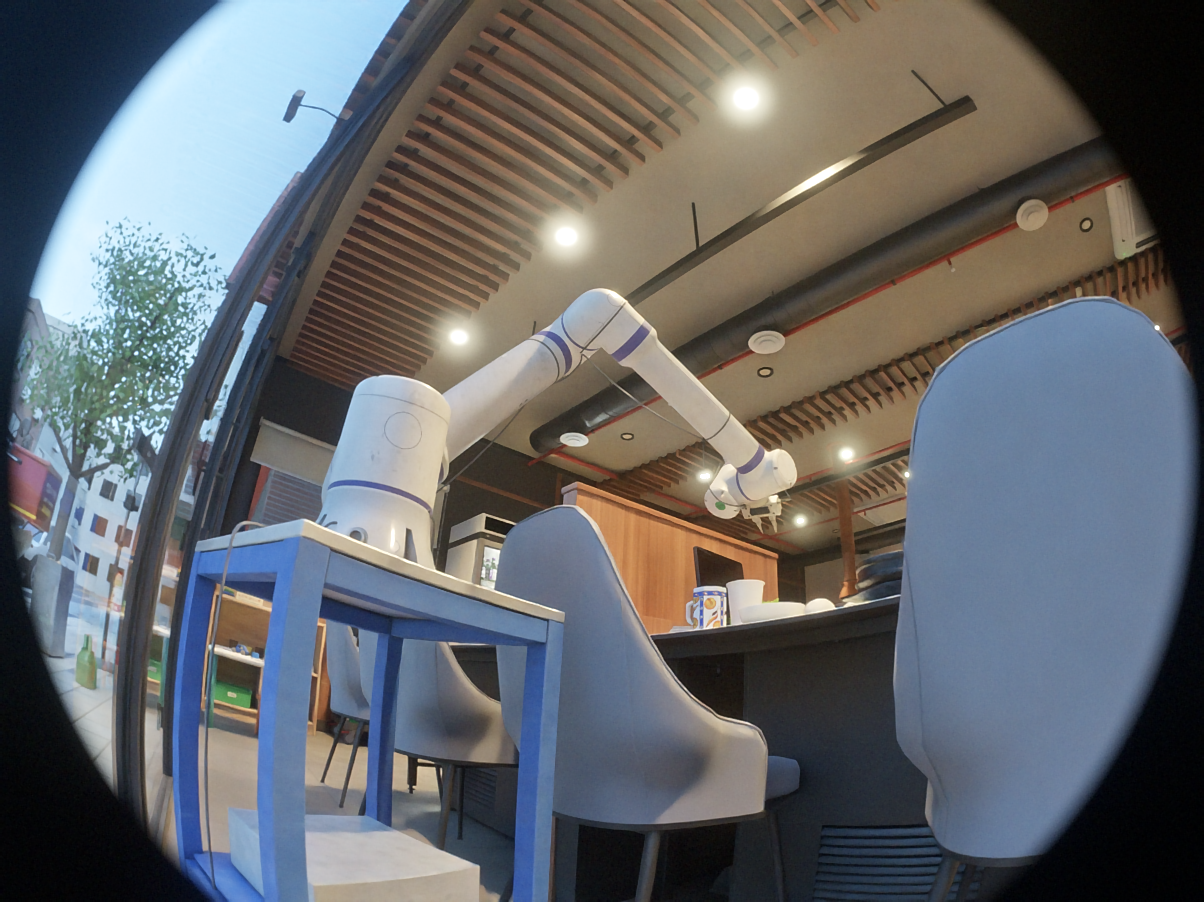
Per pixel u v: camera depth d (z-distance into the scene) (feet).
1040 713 0.971
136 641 1.716
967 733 1.137
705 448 16.150
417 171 7.854
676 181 8.021
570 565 2.635
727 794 2.278
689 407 4.026
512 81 6.057
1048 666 0.999
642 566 4.985
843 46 5.203
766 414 14.587
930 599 1.375
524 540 3.026
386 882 1.367
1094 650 0.892
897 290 9.640
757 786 2.331
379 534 2.039
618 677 2.293
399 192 7.885
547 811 1.962
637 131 6.838
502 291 10.733
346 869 1.358
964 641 1.237
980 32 4.114
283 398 12.769
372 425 2.251
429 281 10.143
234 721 8.193
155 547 1.950
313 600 1.354
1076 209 6.306
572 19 5.377
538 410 15.104
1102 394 1.001
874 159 5.600
